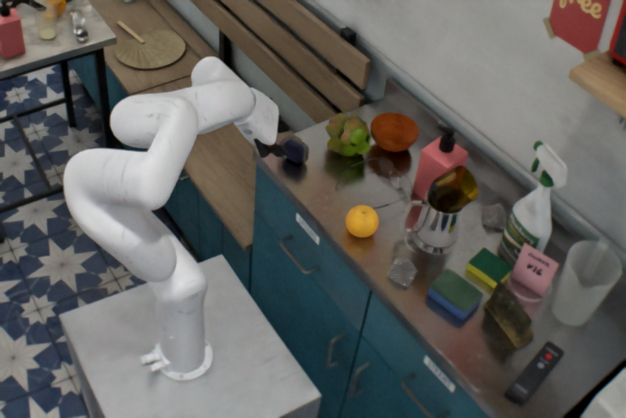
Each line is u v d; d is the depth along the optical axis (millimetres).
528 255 1339
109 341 1444
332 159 1687
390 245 1470
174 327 1286
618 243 1336
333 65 2102
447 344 1261
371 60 1933
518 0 1429
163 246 1160
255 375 1397
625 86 1105
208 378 1385
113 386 1352
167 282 1227
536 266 1334
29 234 2537
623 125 1264
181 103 1120
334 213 1543
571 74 1140
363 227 1451
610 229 1349
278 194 1661
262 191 1734
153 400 1332
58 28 2331
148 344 1446
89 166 1060
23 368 2061
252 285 1973
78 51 2248
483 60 1567
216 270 1628
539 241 1360
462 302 1307
